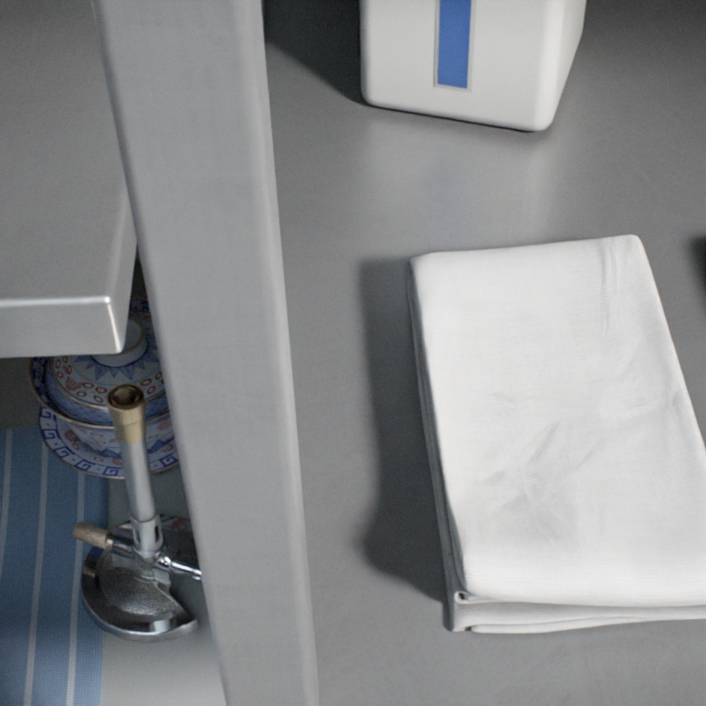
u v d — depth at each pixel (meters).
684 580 0.395
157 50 0.207
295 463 0.295
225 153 0.222
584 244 0.497
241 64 0.209
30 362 0.738
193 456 0.281
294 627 0.332
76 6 0.498
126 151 0.222
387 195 0.556
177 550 0.701
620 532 0.408
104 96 0.458
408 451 0.461
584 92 0.601
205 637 0.699
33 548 0.741
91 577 0.715
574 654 0.404
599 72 0.612
